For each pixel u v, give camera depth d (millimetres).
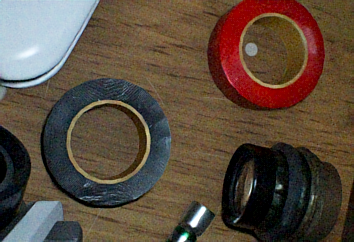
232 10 239
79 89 218
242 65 240
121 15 243
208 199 253
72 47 227
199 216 237
